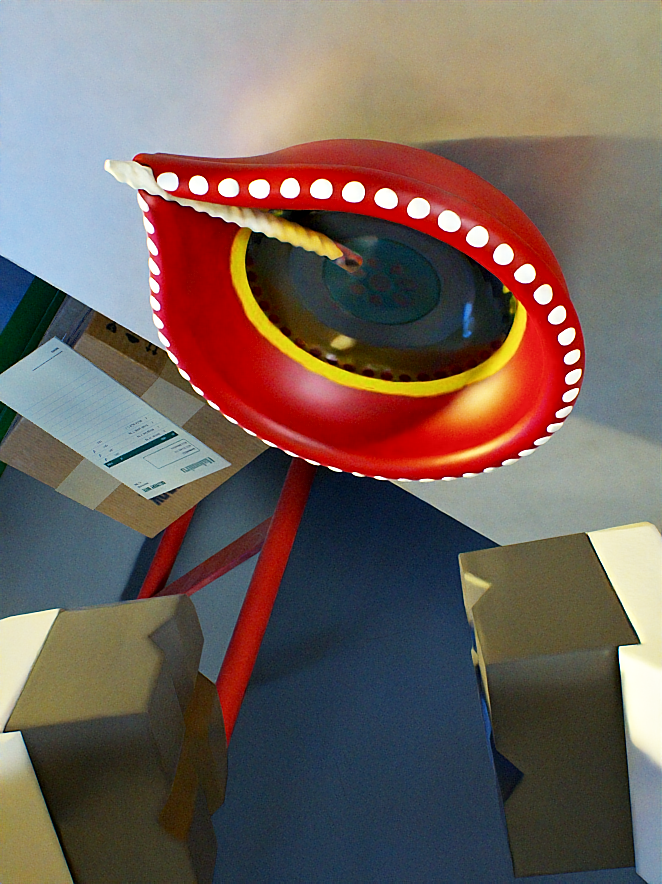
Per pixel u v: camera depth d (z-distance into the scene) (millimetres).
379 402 214
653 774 62
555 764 65
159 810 67
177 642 74
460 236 153
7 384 976
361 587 1130
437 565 1005
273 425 210
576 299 196
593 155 169
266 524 918
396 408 213
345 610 1136
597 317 199
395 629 1013
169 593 1080
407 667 955
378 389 214
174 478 1039
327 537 1292
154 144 192
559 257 189
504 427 194
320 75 170
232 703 783
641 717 61
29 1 173
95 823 67
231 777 1172
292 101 176
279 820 1019
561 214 181
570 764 65
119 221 212
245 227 186
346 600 1147
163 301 184
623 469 236
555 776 65
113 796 66
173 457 1006
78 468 1077
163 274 177
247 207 160
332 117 176
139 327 239
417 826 814
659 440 224
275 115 179
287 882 944
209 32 169
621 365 208
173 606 75
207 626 1341
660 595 65
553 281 159
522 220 164
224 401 205
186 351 195
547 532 265
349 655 1071
